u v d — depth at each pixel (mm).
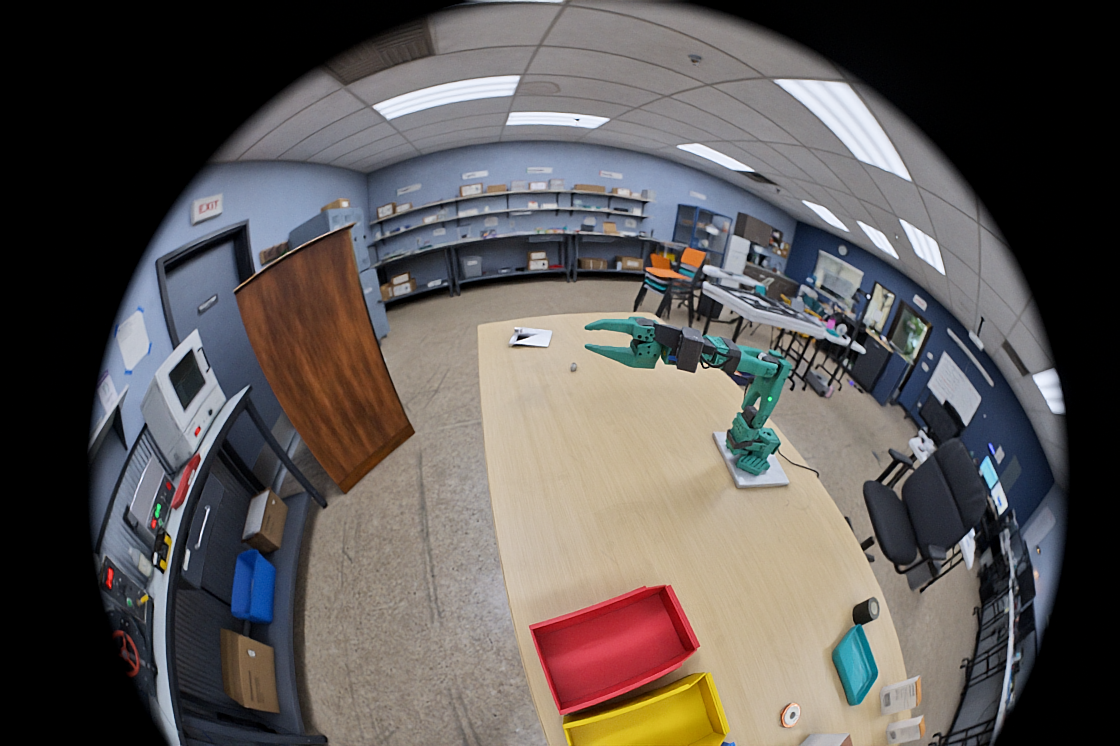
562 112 1116
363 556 1125
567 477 522
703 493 513
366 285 1844
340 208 1049
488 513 1332
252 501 838
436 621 995
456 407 1819
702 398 709
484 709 799
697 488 520
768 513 489
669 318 3127
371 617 954
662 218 3701
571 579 406
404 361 2273
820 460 1710
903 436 2297
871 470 1712
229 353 670
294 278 522
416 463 1502
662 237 4052
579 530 457
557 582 402
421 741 662
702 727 264
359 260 1687
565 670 321
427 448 1576
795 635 338
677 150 2008
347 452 1252
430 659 893
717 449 590
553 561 422
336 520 1225
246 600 615
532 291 3606
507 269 3679
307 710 561
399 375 2112
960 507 391
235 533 758
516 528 453
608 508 485
